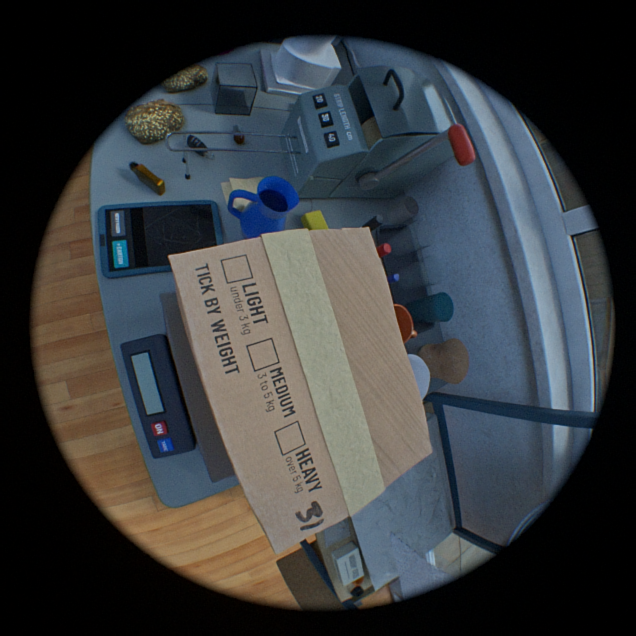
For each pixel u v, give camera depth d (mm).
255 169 494
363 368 263
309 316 241
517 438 567
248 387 212
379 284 284
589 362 467
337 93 401
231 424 204
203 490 398
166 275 409
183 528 979
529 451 541
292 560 763
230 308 212
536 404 515
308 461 227
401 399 281
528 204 489
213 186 455
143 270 385
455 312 662
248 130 495
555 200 462
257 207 378
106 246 362
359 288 271
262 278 226
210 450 368
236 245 221
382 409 269
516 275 471
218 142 465
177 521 973
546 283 482
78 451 841
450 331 689
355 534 575
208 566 991
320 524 227
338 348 251
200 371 200
